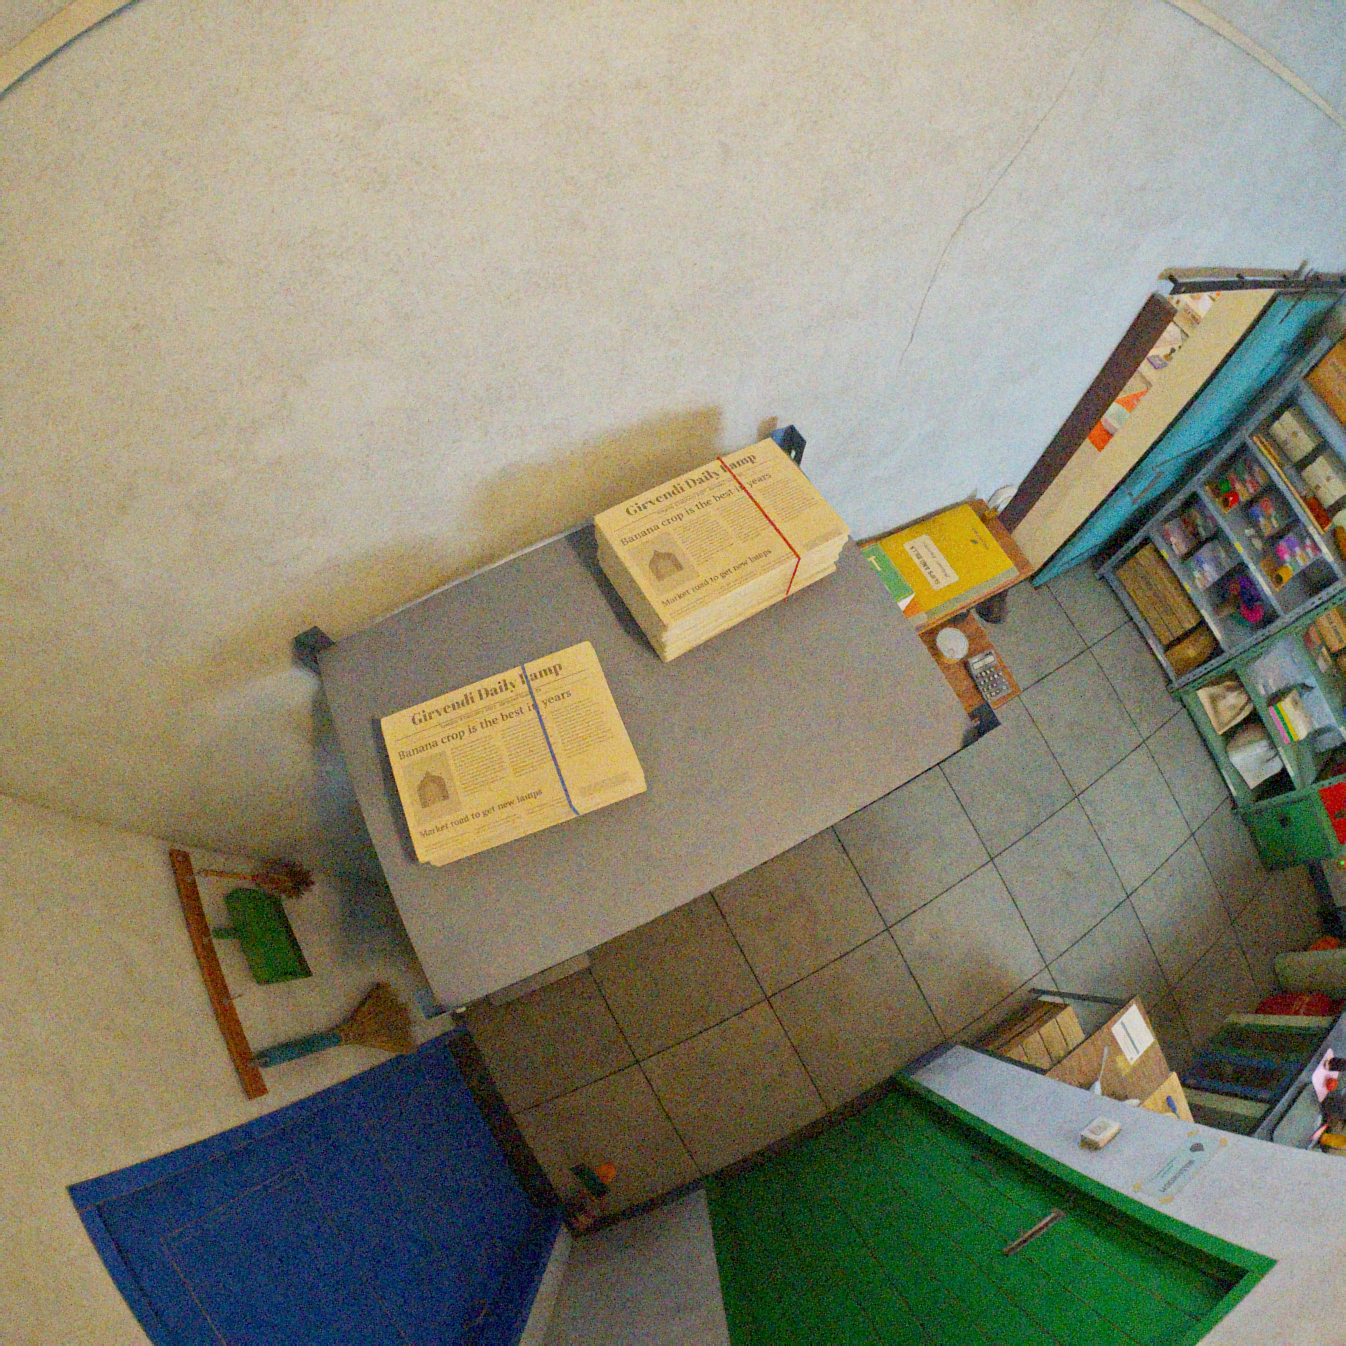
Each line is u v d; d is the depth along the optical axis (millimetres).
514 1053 2374
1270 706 2339
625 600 896
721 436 944
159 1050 810
